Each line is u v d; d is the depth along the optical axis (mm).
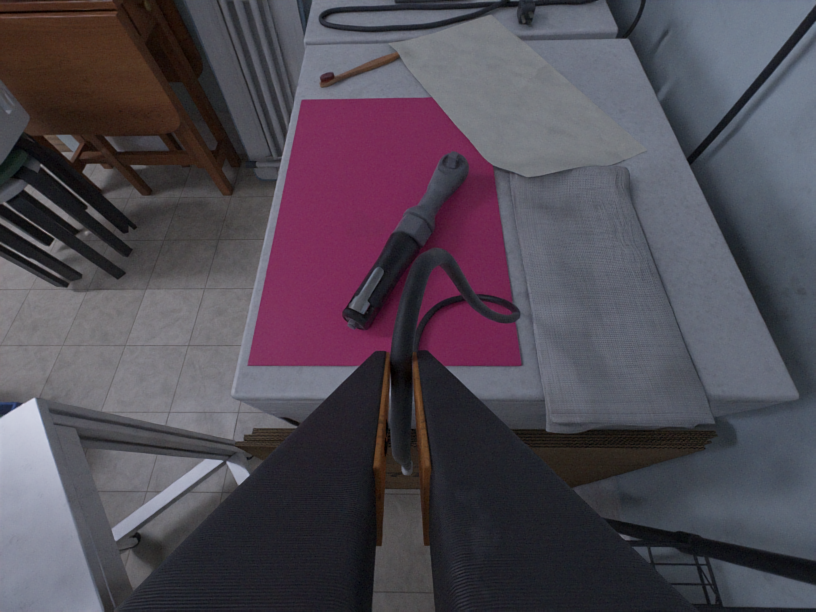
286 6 1097
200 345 1282
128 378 1235
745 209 541
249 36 1131
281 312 392
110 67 1051
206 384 1219
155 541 1021
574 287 390
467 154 492
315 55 607
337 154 498
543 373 352
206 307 1350
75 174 1252
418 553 995
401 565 983
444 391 89
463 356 365
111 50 1009
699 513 630
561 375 347
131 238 1502
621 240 414
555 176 446
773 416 501
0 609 382
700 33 624
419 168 483
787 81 481
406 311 113
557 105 534
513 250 423
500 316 271
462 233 433
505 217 445
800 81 465
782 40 487
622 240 414
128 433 611
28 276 1429
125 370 1248
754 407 378
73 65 1046
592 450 553
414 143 504
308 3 1193
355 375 100
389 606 945
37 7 936
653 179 467
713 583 558
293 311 392
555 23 634
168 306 1355
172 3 1154
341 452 65
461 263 415
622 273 395
